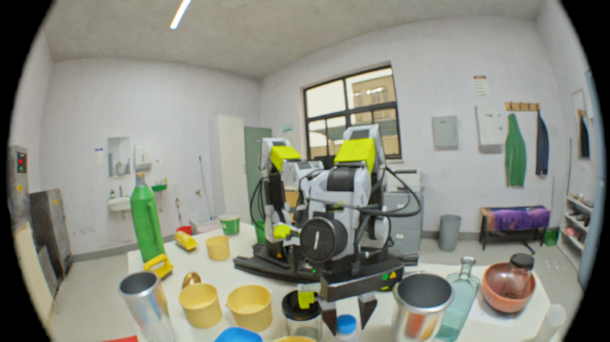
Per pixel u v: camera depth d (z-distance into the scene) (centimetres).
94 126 146.5
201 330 31.9
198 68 292.0
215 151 304.8
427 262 167.1
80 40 66.5
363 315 25.9
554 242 65.2
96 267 118.7
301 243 24.6
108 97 161.2
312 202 29.6
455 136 182.0
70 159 110.6
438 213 211.2
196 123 299.8
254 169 356.4
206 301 42.1
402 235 189.1
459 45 162.4
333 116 323.2
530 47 77.4
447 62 180.2
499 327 16.0
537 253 79.7
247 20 201.7
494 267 31.7
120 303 88.1
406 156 236.1
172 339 24.9
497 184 154.2
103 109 156.8
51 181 74.5
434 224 215.0
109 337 45.3
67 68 73.9
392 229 196.7
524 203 123.5
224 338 28.6
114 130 178.1
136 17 113.0
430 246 199.1
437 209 212.1
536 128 102.7
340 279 21.7
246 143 341.5
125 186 196.8
